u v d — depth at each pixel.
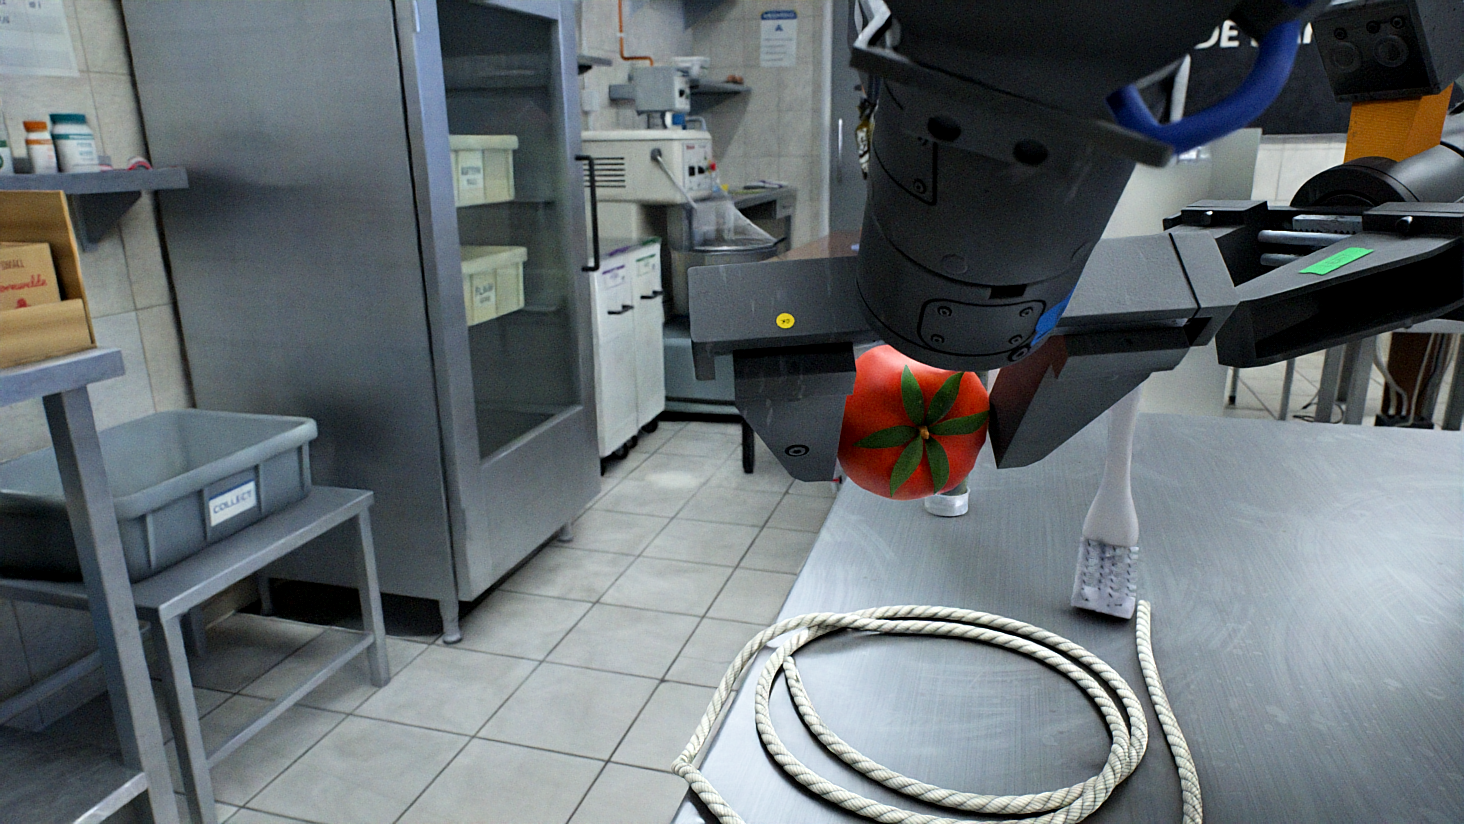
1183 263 0.263
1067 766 0.419
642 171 3.800
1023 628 0.526
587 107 4.183
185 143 2.064
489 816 1.704
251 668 2.200
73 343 1.300
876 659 0.507
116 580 1.395
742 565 2.686
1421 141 0.363
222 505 1.752
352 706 2.044
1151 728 0.445
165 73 2.030
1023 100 0.149
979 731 0.444
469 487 2.143
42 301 1.277
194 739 1.615
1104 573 0.548
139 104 2.113
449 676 2.152
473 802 1.740
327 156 1.971
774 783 0.411
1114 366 0.268
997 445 0.335
